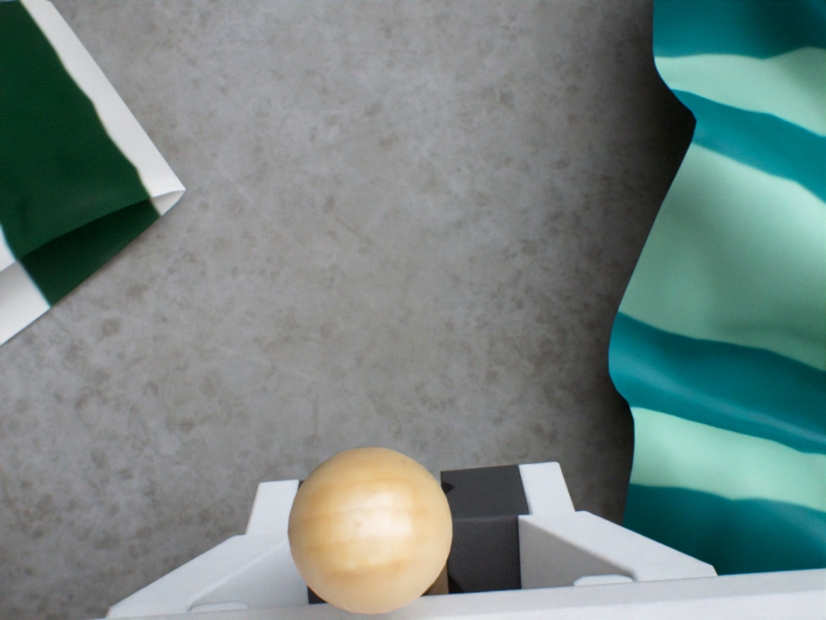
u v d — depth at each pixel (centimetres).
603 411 19.7
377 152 20.8
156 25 21.5
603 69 21.1
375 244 20.5
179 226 20.6
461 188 20.6
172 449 19.8
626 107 20.9
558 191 20.6
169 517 19.5
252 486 19.6
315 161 20.8
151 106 21.2
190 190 20.8
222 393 19.9
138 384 20.0
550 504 13.5
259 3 21.6
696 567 11.7
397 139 20.9
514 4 21.4
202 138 21.0
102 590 19.3
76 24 21.6
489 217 20.5
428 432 19.7
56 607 19.2
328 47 21.3
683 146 20.7
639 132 20.8
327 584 8.6
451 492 14.1
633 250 20.3
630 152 20.7
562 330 20.0
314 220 20.6
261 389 19.9
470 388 19.8
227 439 19.8
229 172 20.8
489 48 21.2
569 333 20.0
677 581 10.0
